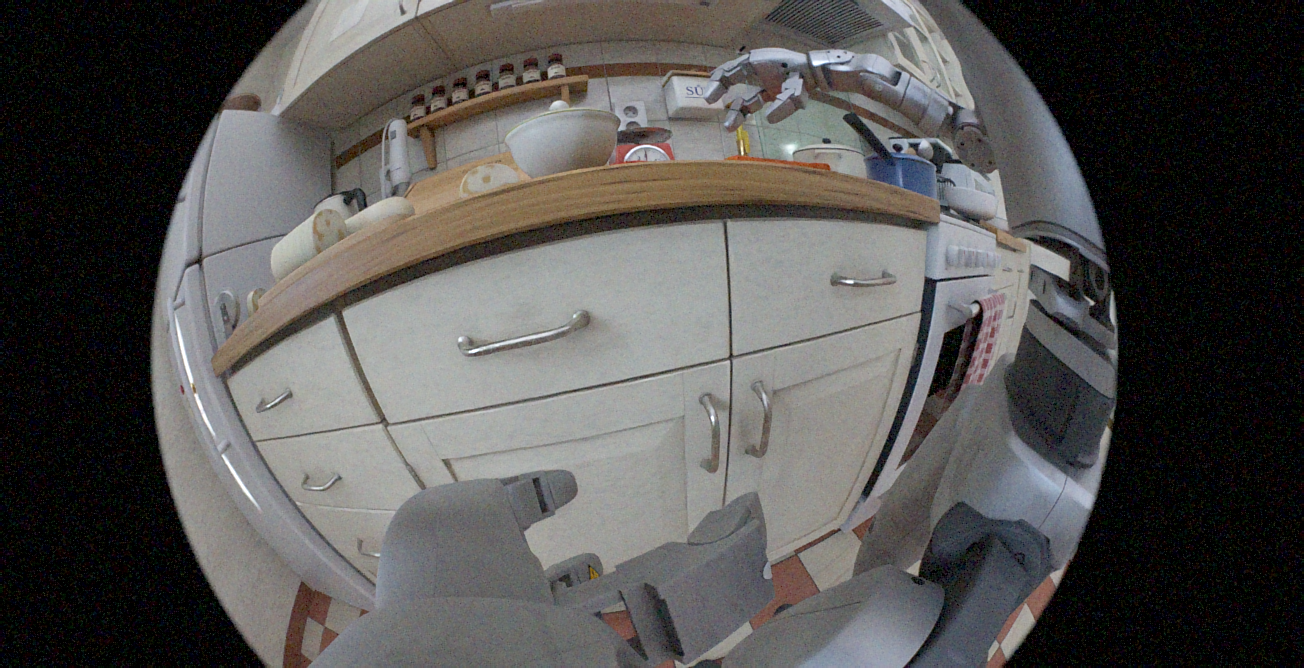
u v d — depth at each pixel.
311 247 0.186
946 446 0.149
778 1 0.271
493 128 0.578
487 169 0.288
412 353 0.239
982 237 0.303
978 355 0.318
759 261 0.267
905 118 0.679
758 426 0.353
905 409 0.428
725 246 0.259
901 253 0.296
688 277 0.262
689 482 0.370
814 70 0.194
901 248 0.293
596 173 0.192
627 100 0.611
